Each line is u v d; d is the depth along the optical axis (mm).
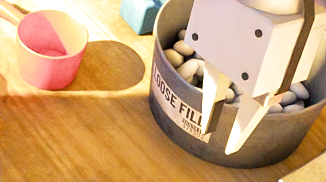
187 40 650
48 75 972
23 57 967
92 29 1088
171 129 965
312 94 1031
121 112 994
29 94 985
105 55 1058
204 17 629
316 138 1028
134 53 1071
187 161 960
